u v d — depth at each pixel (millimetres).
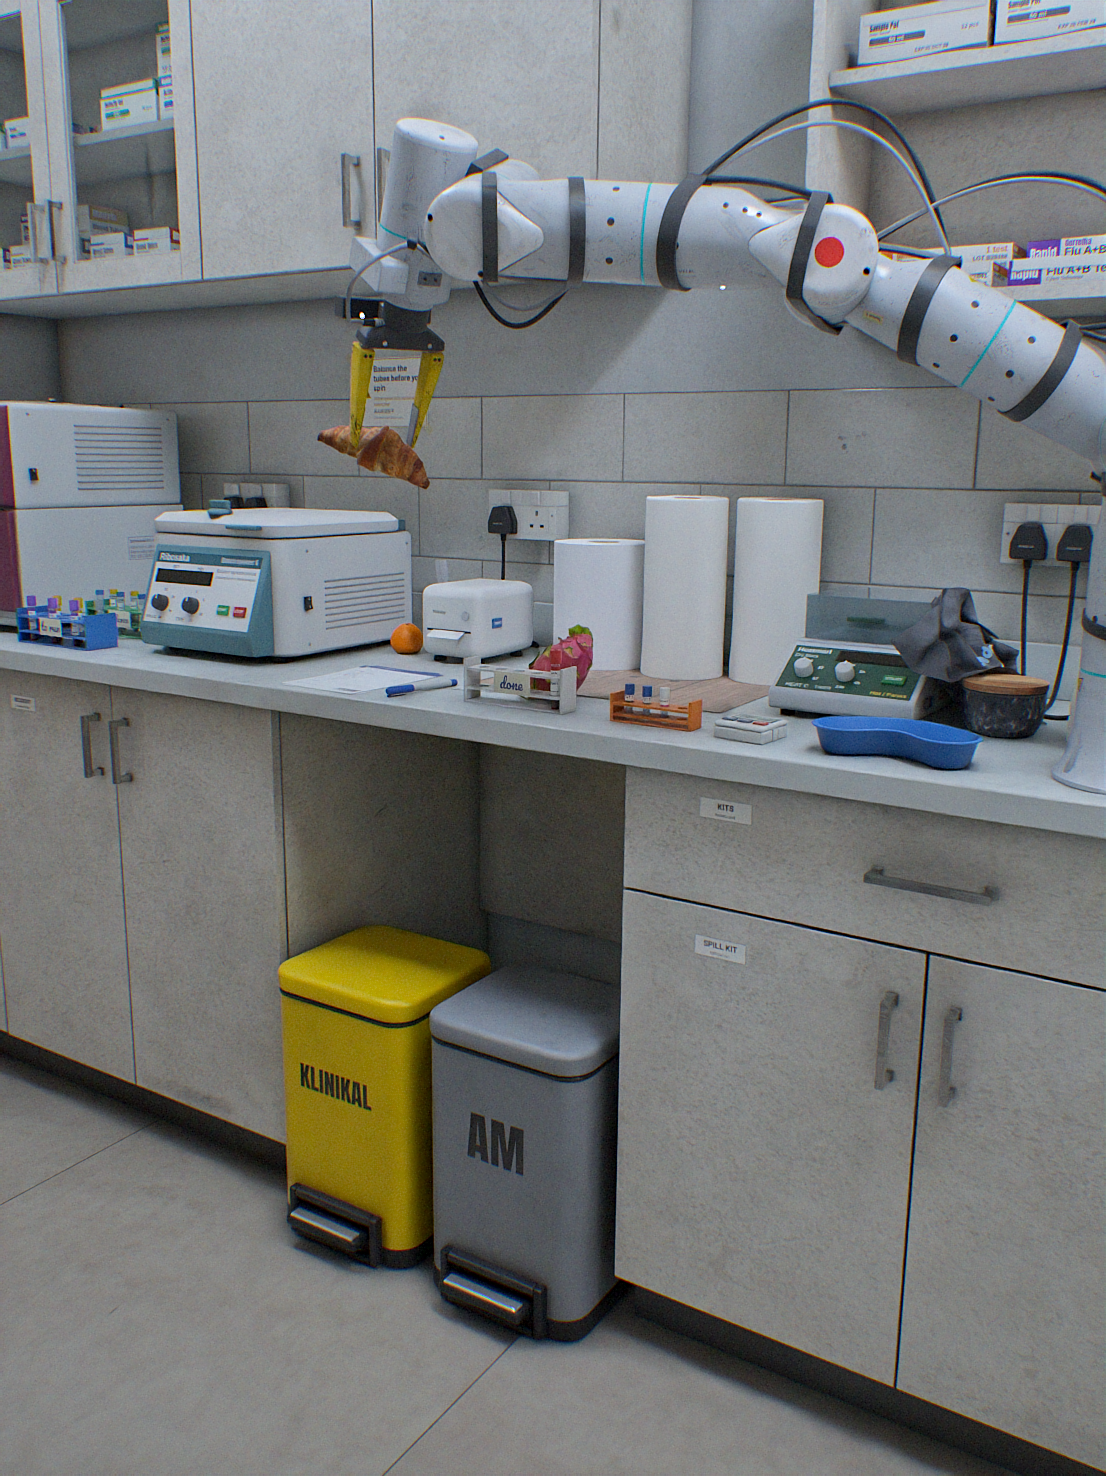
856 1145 1525
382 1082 1875
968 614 1713
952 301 1333
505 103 1847
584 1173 1732
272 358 2571
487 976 1942
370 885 2187
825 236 1284
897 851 1433
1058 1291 1420
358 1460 1566
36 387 2878
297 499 2601
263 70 2076
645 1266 1729
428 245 1371
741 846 1539
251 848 2010
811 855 1491
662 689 1628
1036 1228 1421
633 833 1619
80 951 2302
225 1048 2129
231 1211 2079
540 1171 1739
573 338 2193
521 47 1818
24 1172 2185
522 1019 1788
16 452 2339
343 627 2185
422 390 1650
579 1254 1754
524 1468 1556
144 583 2622
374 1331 1797
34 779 2288
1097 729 1335
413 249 1479
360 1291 1883
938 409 1884
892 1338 1543
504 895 2447
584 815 2314
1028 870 1358
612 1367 1731
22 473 2354
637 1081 1683
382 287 1495
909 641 1624
